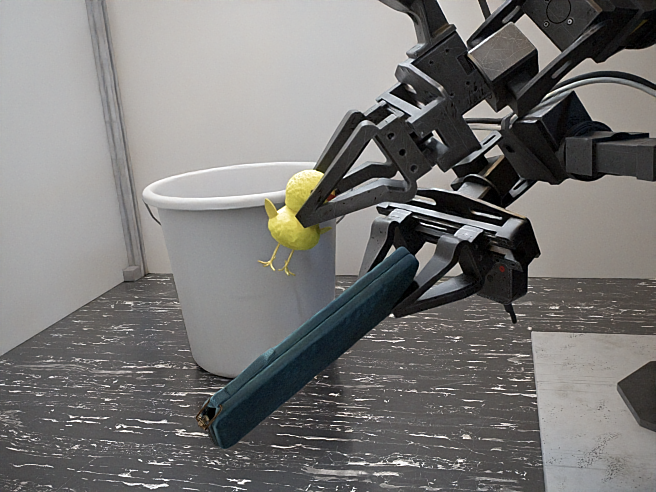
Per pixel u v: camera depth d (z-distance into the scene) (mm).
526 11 416
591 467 667
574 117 494
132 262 1457
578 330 1017
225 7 1272
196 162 1380
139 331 1151
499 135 573
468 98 408
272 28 1260
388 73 1228
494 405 821
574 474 658
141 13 1319
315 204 409
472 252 502
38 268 1179
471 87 406
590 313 1078
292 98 1289
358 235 1334
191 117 1354
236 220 843
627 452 687
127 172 1404
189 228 865
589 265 1233
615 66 1127
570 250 1234
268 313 893
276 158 1332
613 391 809
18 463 775
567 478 653
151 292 1354
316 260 913
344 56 1240
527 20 1142
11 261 1115
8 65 1109
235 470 729
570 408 778
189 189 1047
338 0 1214
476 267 510
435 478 688
